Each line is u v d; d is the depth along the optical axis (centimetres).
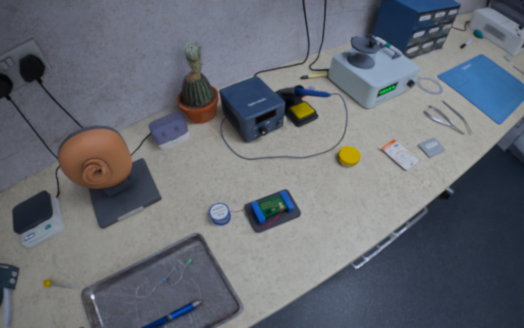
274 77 81.4
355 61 71.8
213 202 58.0
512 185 144.5
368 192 58.9
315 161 63.7
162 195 59.0
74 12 42.8
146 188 57.5
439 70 85.6
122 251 51.6
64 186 60.3
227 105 64.4
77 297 45.7
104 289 46.8
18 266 48.2
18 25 37.6
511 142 152.4
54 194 59.0
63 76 51.0
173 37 59.7
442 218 134.3
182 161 64.1
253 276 49.2
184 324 44.0
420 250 125.1
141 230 54.3
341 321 108.4
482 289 111.3
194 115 66.9
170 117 72.5
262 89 64.8
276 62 83.9
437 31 84.3
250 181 60.8
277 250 52.0
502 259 118.8
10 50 39.2
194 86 62.0
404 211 56.1
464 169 62.0
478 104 75.6
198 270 49.7
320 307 112.3
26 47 40.9
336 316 109.8
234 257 51.3
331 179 60.9
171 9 54.1
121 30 51.5
